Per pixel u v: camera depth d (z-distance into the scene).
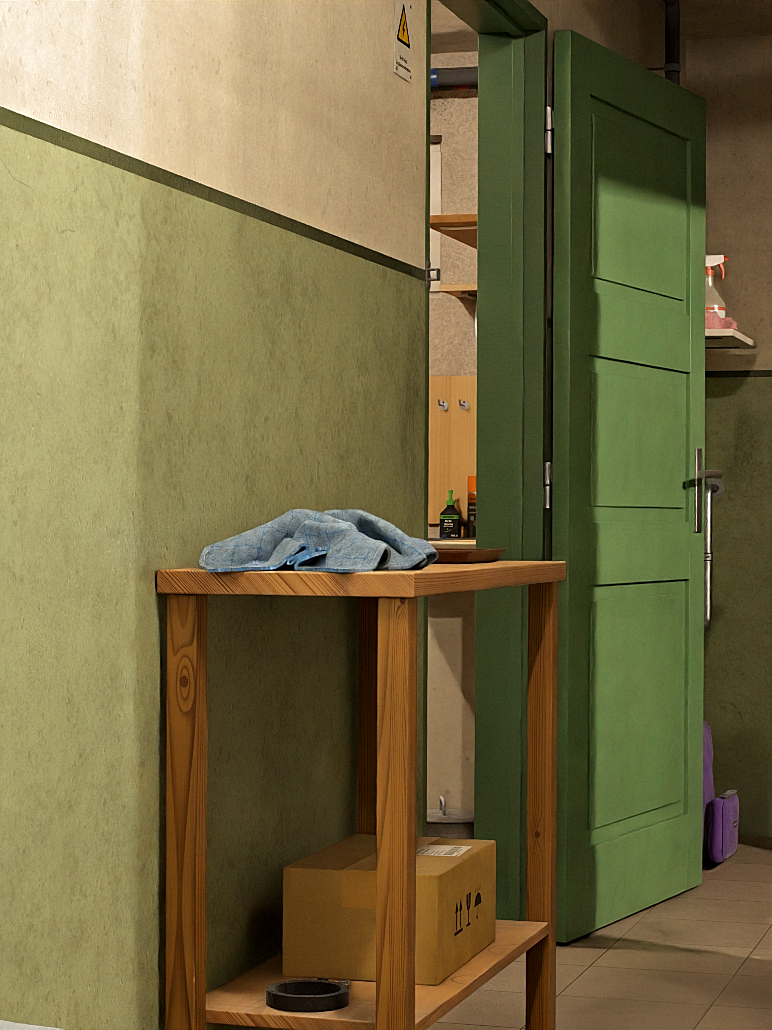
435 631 5.348
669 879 5.430
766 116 6.576
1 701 2.415
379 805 2.740
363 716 3.575
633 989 4.417
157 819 2.829
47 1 2.515
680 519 5.523
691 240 5.553
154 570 2.817
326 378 3.461
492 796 4.904
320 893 3.046
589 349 4.953
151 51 2.800
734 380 6.601
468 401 6.820
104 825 2.674
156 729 2.825
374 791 3.569
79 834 2.606
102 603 2.666
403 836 2.731
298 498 3.339
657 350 5.338
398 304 3.827
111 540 2.690
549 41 4.920
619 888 5.131
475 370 6.831
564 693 4.854
